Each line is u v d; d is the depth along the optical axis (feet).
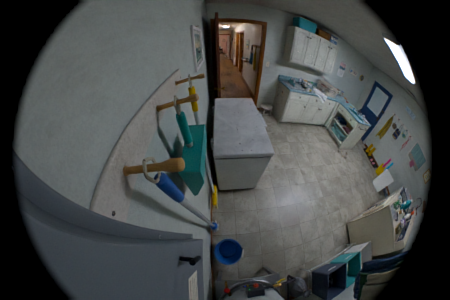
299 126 8.358
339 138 7.006
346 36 2.324
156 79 0.868
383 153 4.667
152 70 0.774
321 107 6.772
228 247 4.007
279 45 5.225
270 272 2.636
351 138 5.899
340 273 1.563
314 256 3.242
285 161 6.431
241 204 5.126
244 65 12.927
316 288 1.728
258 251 3.836
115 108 0.467
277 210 4.845
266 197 5.261
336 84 6.560
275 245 3.911
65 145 0.192
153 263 0.329
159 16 0.567
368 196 4.252
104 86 0.354
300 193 5.230
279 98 7.706
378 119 4.884
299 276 2.815
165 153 1.143
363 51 2.434
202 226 2.750
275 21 3.901
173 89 1.172
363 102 6.379
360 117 4.974
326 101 6.292
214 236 4.309
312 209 4.651
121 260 0.187
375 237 1.526
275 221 4.552
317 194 5.081
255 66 8.605
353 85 5.995
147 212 0.734
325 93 6.249
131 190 0.547
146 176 0.464
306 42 4.033
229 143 3.526
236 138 3.644
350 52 3.701
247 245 4.030
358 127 4.944
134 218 0.578
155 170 0.479
